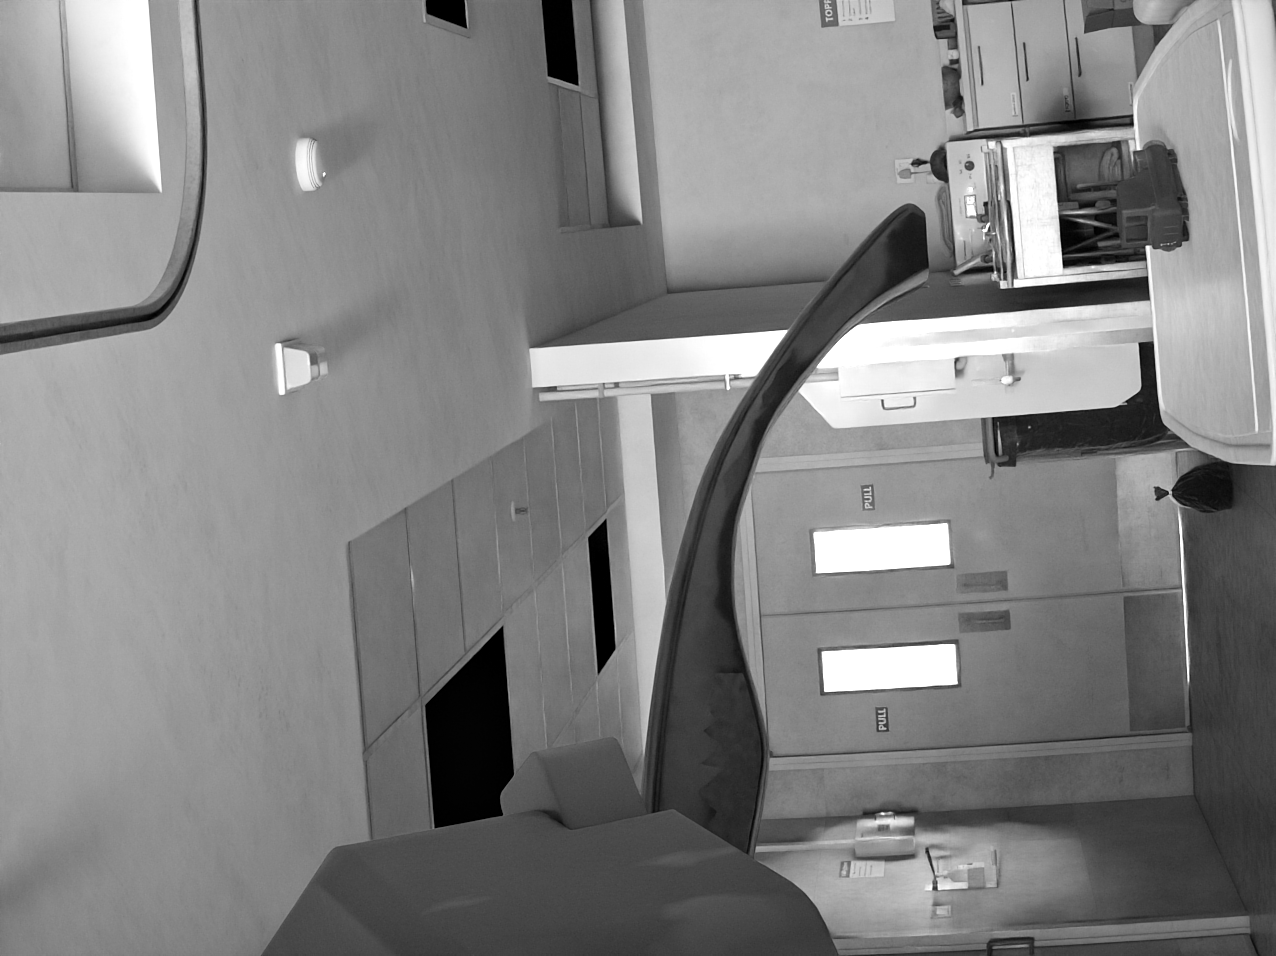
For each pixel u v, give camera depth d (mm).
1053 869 9224
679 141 10866
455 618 6281
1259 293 1720
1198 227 2074
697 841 136
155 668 3456
